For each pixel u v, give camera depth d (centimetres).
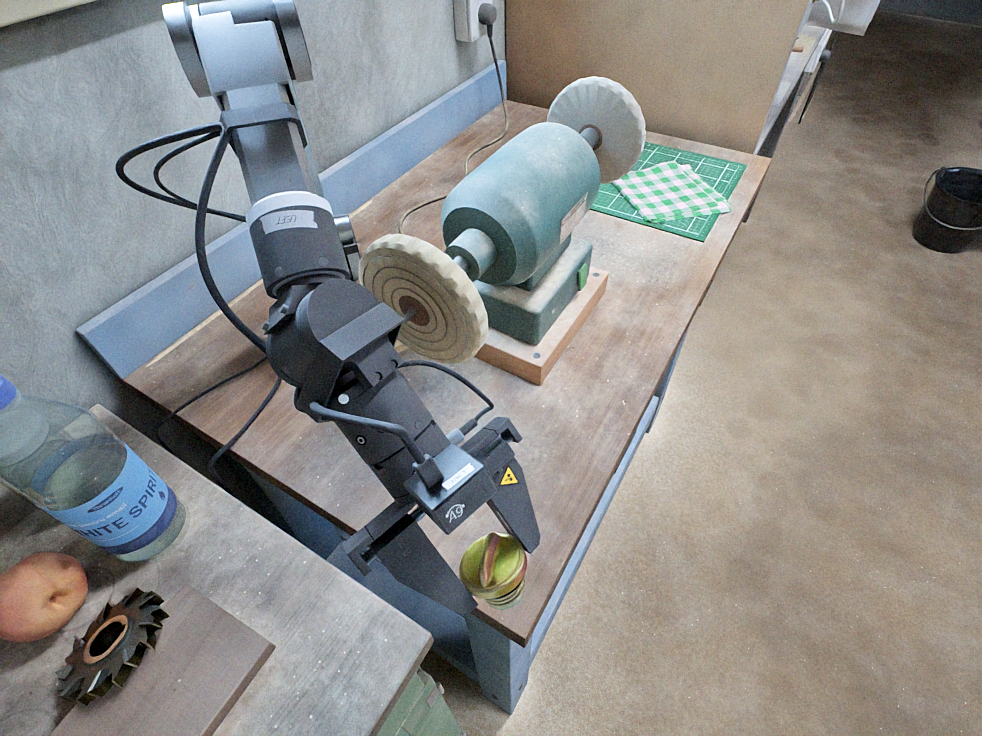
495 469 38.7
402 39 96.4
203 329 78.9
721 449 166.0
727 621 132.6
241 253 81.4
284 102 36.8
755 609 134.3
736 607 134.8
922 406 174.8
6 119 53.6
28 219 58.4
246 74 36.7
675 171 104.1
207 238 77.9
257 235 34.8
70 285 64.5
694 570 141.3
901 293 212.0
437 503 30.2
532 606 51.4
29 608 48.1
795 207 254.9
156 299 72.3
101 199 63.8
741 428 171.0
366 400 34.4
